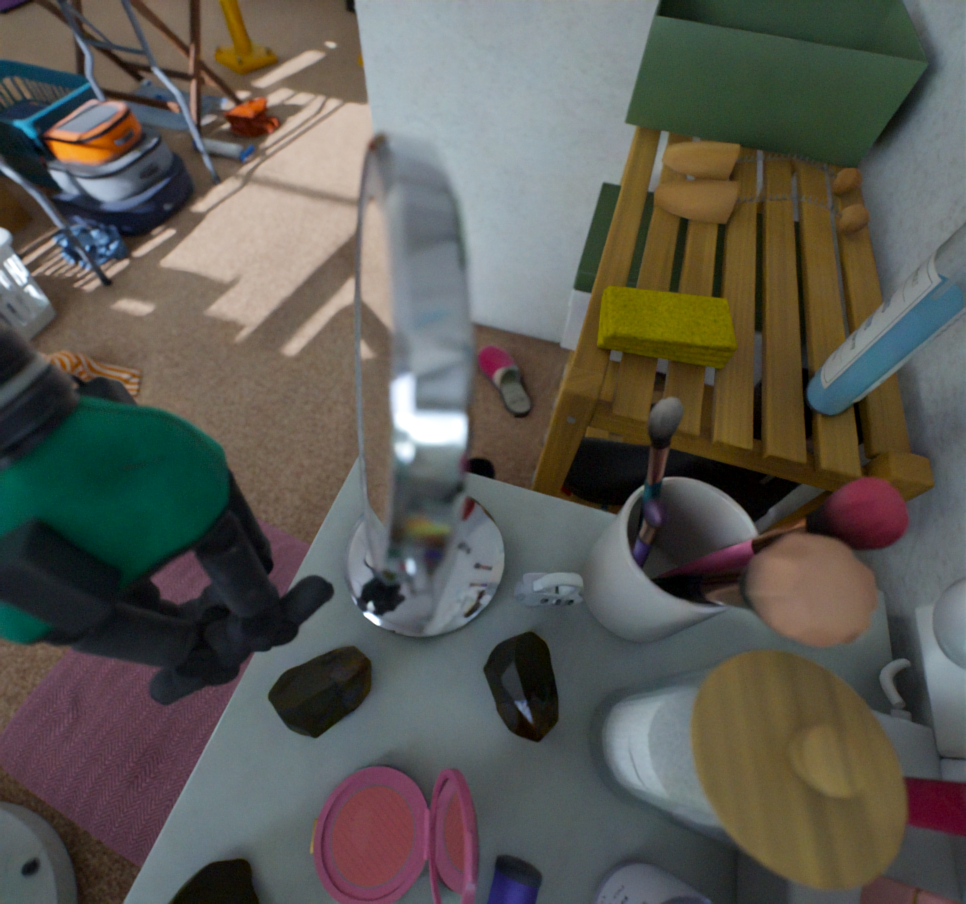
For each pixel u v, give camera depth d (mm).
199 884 236
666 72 558
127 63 2116
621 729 259
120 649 182
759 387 413
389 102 1041
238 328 1476
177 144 1982
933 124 504
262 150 1990
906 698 342
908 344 310
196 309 1508
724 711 167
